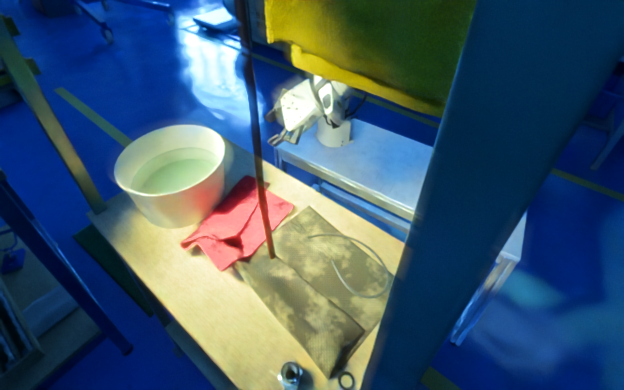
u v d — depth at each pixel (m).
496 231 0.091
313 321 0.570
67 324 1.121
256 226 0.735
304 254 0.687
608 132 2.166
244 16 0.192
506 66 0.069
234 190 0.803
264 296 0.587
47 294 1.193
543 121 0.070
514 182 0.081
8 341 1.037
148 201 0.661
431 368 1.253
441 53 0.298
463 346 1.316
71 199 1.886
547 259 1.638
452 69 0.299
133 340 1.308
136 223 0.741
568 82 0.064
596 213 1.883
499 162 0.081
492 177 0.084
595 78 0.061
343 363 0.529
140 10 4.771
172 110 2.653
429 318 0.130
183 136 0.835
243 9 0.189
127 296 1.448
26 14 4.544
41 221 1.758
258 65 3.347
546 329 1.372
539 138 0.072
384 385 0.189
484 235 0.094
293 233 0.728
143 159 0.794
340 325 0.561
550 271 1.586
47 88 2.903
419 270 0.120
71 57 3.432
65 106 2.673
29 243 0.818
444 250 0.107
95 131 2.410
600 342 1.335
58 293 1.197
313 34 0.384
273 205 0.786
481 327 1.375
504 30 0.066
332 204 0.798
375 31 0.334
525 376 1.236
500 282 1.005
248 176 0.847
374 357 0.179
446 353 1.295
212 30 4.046
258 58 3.483
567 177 2.120
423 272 0.119
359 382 0.510
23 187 1.952
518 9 0.063
